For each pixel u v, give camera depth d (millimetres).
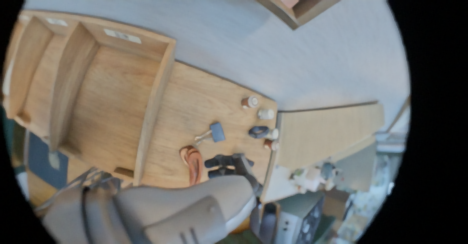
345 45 105
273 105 411
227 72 336
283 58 203
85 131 205
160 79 192
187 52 283
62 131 164
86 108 214
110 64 251
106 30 178
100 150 213
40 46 143
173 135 282
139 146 188
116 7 155
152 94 189
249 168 80
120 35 193
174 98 297
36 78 150
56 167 585
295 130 448
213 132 305
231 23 165
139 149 188
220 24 173
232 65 291
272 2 70
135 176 188
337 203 1373
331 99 272
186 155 277
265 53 209
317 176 507
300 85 273
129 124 250
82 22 148
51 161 569
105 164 211
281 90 343
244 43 202
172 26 200
